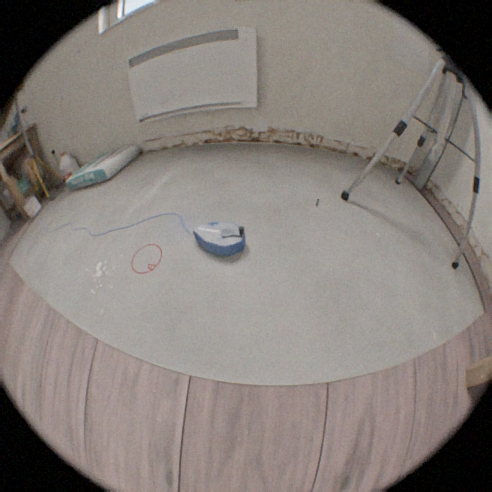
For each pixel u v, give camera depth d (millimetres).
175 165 665
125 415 129
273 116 699
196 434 131
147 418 135
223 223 361
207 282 311
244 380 199
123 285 300
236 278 316
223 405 165
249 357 226
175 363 215
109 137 750
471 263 260
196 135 806
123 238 387
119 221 434
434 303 230
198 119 731
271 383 195
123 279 309
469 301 188
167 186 543
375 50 235
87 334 209
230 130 781
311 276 313
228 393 178
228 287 304
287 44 365
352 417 130
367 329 233
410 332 207
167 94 544
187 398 172
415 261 314
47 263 325
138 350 220
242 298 291
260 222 411
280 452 110
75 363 162
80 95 421
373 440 85
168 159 729
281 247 361
